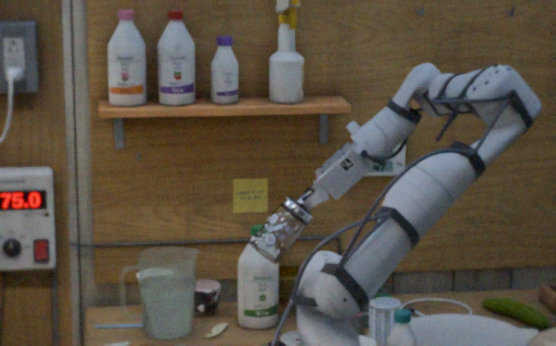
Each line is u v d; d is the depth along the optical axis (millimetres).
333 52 2760
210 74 2729
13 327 2345
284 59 2659
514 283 2973
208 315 2761
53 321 2349
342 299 1966
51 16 2225
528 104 2085
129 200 2766
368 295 1995
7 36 2174
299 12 2728
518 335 2605
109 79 2636
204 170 2776
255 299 2659
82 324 2834
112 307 2803
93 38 2673
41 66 2243
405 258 2897
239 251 2831
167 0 2679
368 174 2813
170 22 2629
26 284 2330
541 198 2914
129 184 2758
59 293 2343
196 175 2776
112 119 2719
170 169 2764
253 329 2682
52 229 2274
